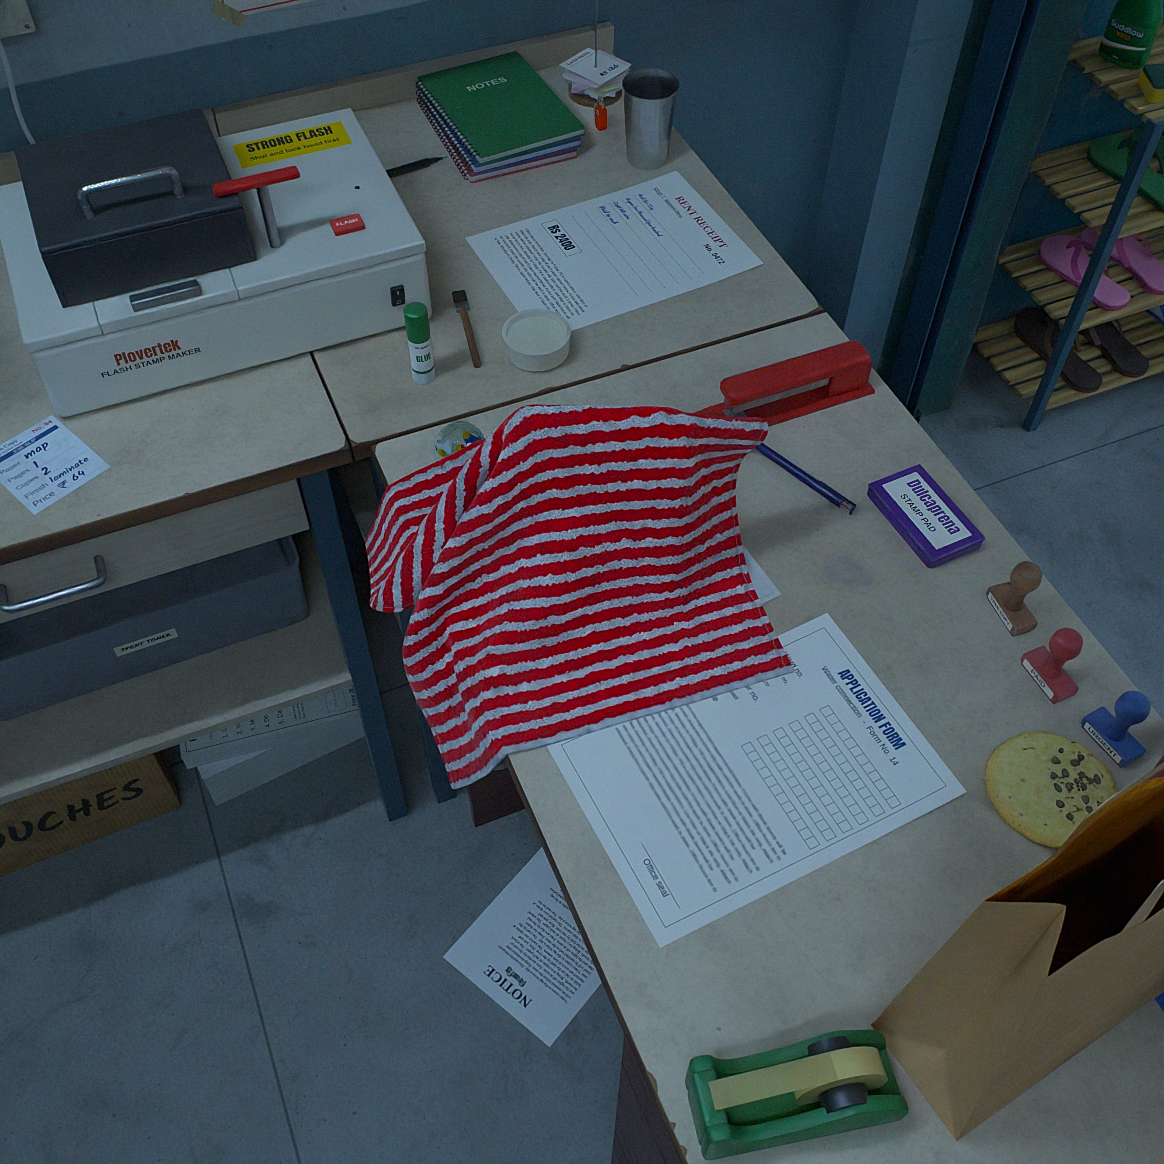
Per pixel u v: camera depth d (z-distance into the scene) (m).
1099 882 0.968
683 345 1.386
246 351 1.333
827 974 0.950
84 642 1.561
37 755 1.588
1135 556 2.330
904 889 0.992
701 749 1.069
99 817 1.926
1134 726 1.085
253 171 1.394
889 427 1.308
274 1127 1.709
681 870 1.001
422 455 1.283
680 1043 0.918
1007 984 0.773
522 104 1.615
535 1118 1.717
